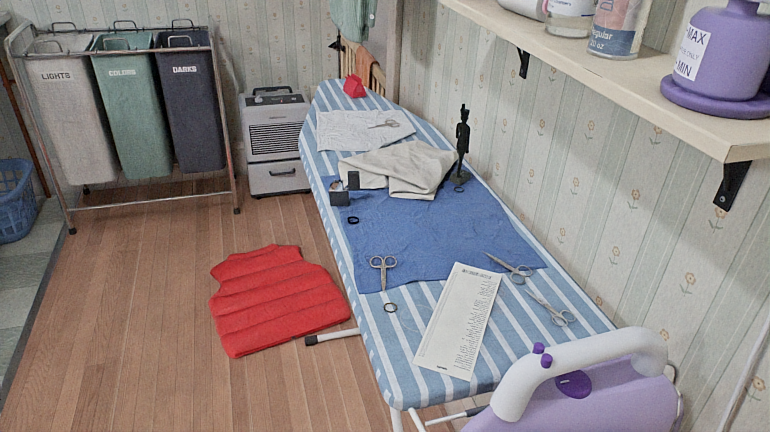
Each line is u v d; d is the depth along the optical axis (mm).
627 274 792
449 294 809
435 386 666
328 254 2297
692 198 659
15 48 2257
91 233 2357
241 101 2445
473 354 712
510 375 561
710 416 676
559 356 555
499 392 574
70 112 2104
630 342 575
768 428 598
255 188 2600
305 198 2683
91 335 1850
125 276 2121
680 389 719
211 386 1688
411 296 806
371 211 1001
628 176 763
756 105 477
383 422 1602
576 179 883
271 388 1691
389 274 848
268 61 2601
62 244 2280
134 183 2712
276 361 1785
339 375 1746
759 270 584
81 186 2639
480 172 1235
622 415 592
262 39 2537
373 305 786
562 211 934
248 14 2458
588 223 867
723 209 612
